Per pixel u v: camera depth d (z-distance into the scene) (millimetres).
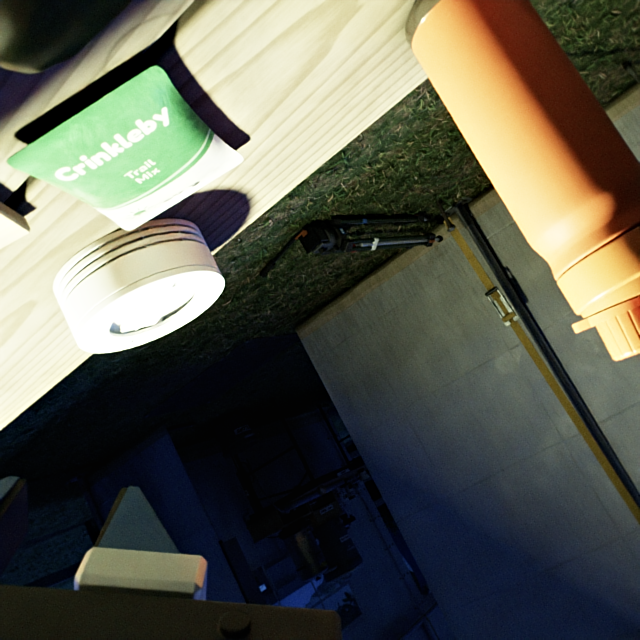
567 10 2302
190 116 429
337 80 498
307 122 530
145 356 3335
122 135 407
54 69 362
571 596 3390
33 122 389
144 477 4657
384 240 3042
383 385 3828
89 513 6438
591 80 2932
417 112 2436
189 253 553
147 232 541
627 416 3257
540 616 3464
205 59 411
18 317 585
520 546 3502
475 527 3606
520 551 3503
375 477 3866
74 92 384
